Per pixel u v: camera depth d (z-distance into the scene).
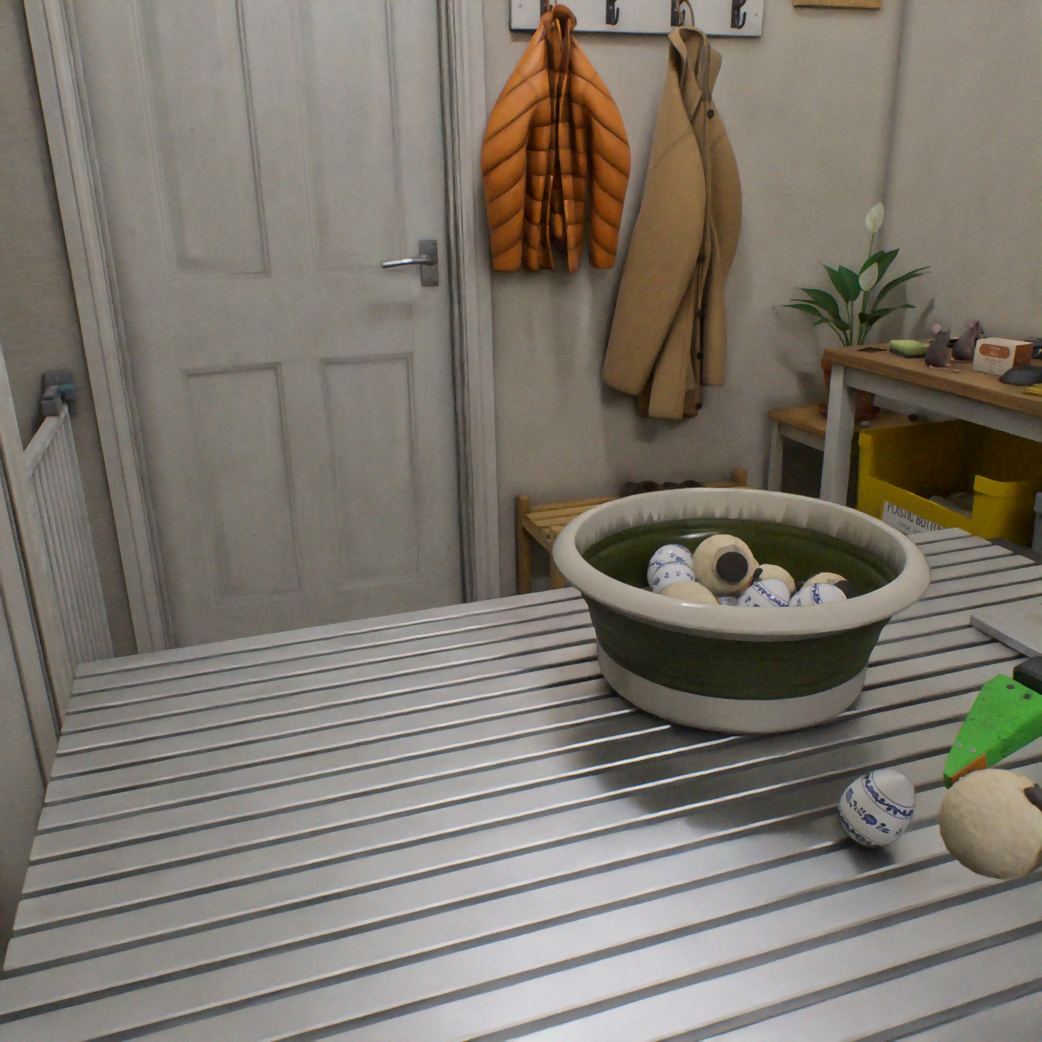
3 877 0.978
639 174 2.231
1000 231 2.119
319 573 2.359
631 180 2.229
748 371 2.494
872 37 2.309
